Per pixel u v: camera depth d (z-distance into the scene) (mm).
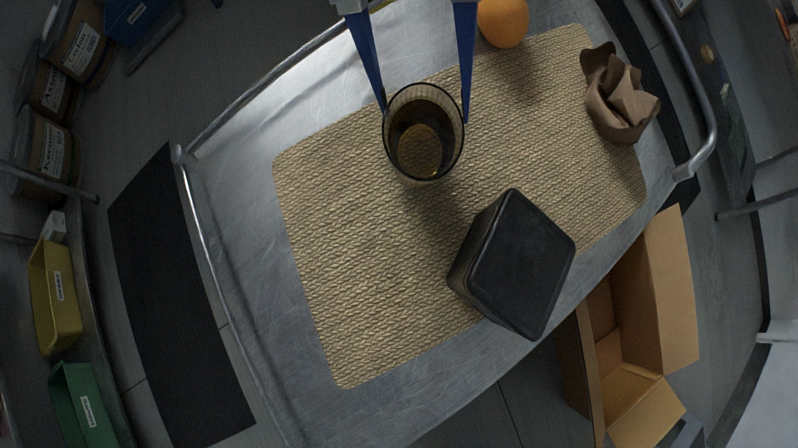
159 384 1163
